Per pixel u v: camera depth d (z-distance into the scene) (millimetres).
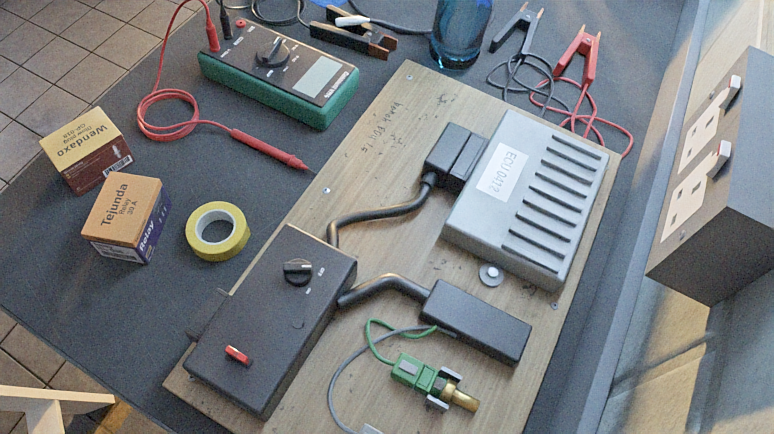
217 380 408
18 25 1926
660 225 337
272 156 590
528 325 476
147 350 472
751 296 274
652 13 807
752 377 238
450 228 514
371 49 683
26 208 535
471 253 534
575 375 467
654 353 364
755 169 263
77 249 517
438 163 547
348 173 572
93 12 1989
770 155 270
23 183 550
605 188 592
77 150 520
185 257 524
